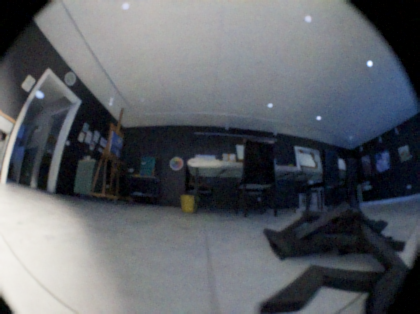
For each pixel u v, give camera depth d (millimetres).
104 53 1586
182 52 1870
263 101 3024
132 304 118
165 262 280
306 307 93
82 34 975
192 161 1954
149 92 2937
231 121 4138
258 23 1130
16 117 769
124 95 2939
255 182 1590
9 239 85
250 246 423
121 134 2756
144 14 1017
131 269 217
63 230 307
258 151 1608
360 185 3395
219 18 1164
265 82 2397
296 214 1616
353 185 1629
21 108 819
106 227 510
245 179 1604
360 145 3604
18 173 1788
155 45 1669
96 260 210
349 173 1646
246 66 2080
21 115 860
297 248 262
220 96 3067
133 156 4355
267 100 2957
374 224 193
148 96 3081
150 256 303
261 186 1742
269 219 1229
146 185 4155
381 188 2413
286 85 2321
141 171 3970
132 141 4468
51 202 768
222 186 4113
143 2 793
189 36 1532
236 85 2642
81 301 85
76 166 2534
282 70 1959
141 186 4151
